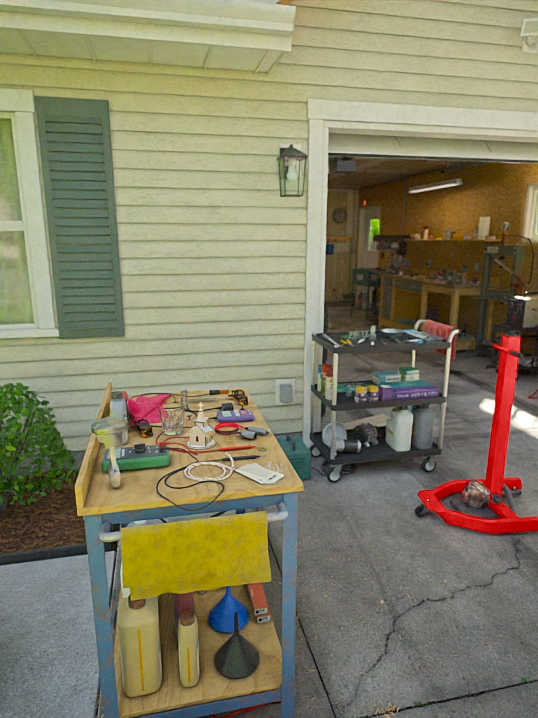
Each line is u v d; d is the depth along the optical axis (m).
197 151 2.944
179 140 2.910
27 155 2.750
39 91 2.705
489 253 5.387
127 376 3.166
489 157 3.531
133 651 1.375
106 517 1.214
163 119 2.866
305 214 3.171
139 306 3.079
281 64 2.943
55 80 2.706
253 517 1.230
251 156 3.026
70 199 2.837
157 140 2.885
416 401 3.055
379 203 9.524
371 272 8.846
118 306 3.031
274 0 2.625
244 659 1.489
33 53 2.605
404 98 3.136
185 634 1.404
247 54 2.628
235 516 1.228
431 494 2.769
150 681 1.412
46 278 2.917
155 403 1.882
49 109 2.712
